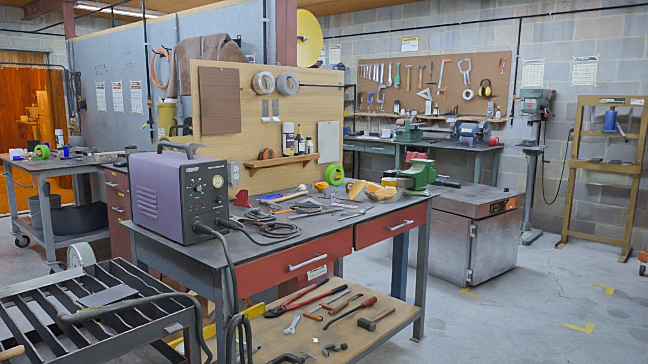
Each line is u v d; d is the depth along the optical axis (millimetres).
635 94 4018
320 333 2243
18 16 5883
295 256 1664
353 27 6096
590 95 3984
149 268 3023
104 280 1589
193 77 1988
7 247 4063
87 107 4667
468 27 4997
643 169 4054
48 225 3244
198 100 2023
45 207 3213
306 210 2005
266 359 2015
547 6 4415
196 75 1998
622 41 4029
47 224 3238
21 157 3440
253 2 2626
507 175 4927
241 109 2213
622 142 4138
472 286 3330
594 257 3957
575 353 2454
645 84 3956
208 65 2037
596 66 4197
